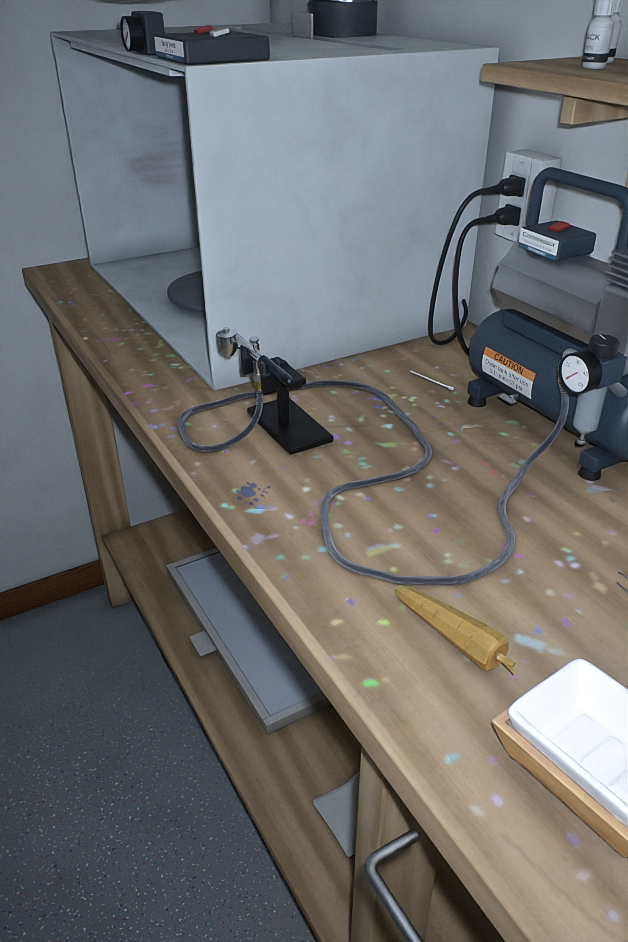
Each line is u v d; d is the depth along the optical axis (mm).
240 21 1519
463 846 507
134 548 1788
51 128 1441
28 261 1539
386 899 522
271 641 1512
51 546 1902
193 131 860
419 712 597
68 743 1620
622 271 769
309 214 987
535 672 630
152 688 1742
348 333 1117
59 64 1278
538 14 976
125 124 1377
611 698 558
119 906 1340
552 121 1004
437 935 1075
